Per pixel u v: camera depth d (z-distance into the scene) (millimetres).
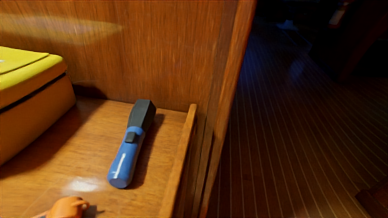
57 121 297
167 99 334
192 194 467
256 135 1311
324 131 1396
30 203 200
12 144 234
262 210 896
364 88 1999
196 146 382
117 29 284
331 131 1402
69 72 340
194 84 310
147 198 209
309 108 1631
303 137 1328
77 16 285
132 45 293
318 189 1010
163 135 288
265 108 1586
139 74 318
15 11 299
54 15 290
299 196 968
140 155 255
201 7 250
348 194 1010
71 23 292
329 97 1807
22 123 240
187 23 263
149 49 292
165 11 260
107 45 301
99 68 325
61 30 301
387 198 899
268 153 1186
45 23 300
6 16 306
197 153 391
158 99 338
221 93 304
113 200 204
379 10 1816
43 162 237
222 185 987
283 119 1480
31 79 244
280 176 1056
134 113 277
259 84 1927
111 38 293
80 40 304
